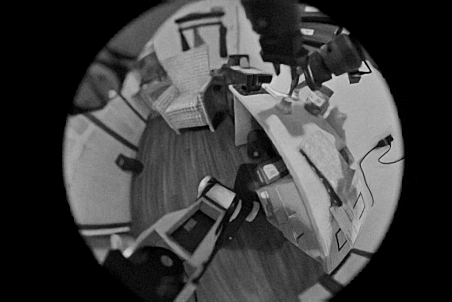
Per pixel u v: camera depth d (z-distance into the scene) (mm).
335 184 130
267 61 125
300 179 183
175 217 165
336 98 198
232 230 572
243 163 1008
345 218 105
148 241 98
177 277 60
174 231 156
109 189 489
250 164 998
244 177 936
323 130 258
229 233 561
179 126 1067
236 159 1034
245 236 661
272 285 327
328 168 155
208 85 737
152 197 837
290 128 259
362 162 153
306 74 132
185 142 1193
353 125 167
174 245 108
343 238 80
